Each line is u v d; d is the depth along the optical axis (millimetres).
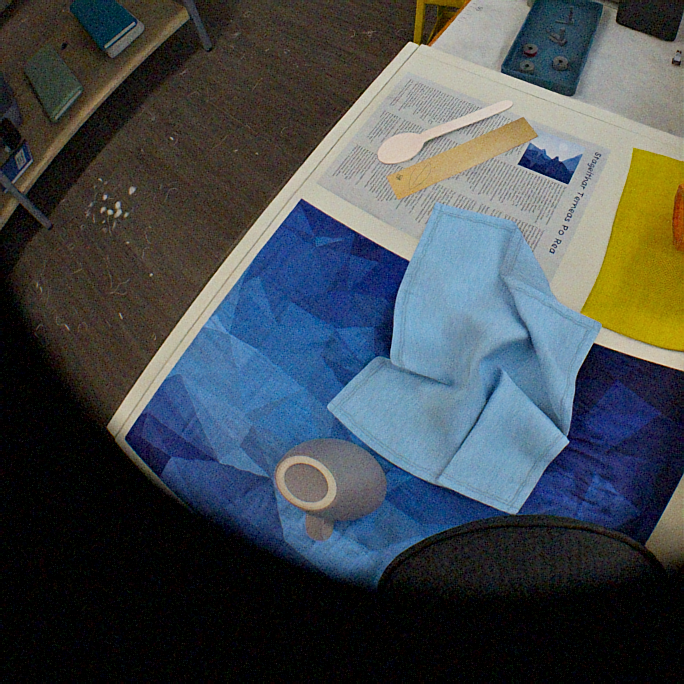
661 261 417
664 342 359
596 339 367
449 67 597
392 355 340
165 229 1266
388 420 309
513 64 738
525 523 211
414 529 236
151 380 297
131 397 276
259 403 306
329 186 476
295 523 224
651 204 462
